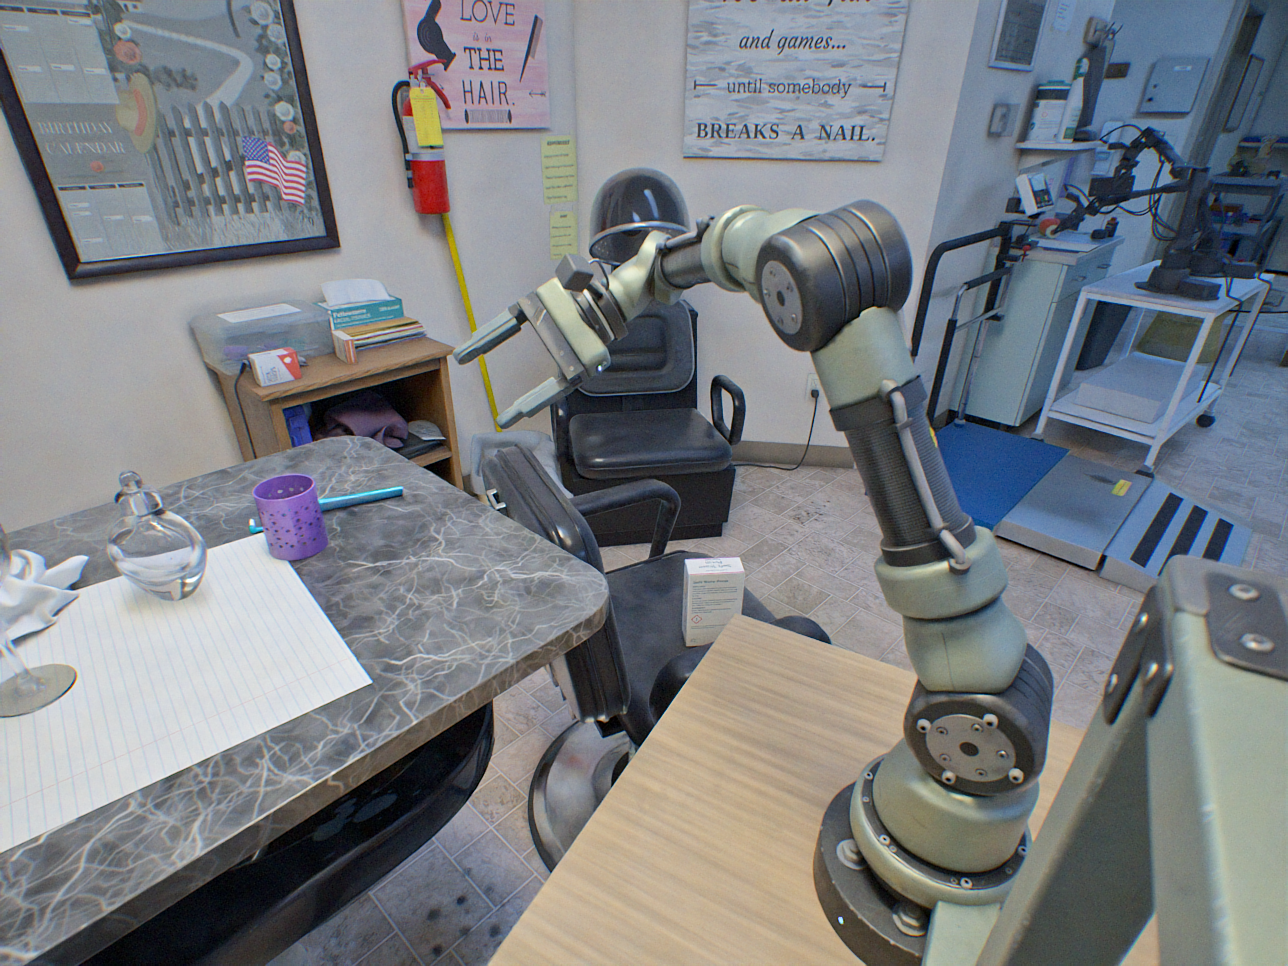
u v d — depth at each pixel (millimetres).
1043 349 3051
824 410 2935
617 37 2377
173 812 458
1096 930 240
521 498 1034
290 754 500
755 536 2552
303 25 1812
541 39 2285
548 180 2521
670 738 737
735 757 716
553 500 1010
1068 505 2597
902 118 2384
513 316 700
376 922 1330
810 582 2307
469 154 2268
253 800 467
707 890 594
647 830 642
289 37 1781
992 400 3250
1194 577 193
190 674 568
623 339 2502
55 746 503
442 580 685
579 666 1003
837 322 410
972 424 3263
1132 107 5202
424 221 2238
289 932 554
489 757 718
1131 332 3590
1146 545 2397
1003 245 2839
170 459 1947
